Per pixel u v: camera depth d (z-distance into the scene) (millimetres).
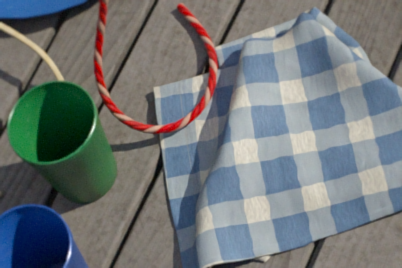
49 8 1050
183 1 1049
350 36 995
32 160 944
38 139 961
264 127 958
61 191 961
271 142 953
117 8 1059
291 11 1025
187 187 970
